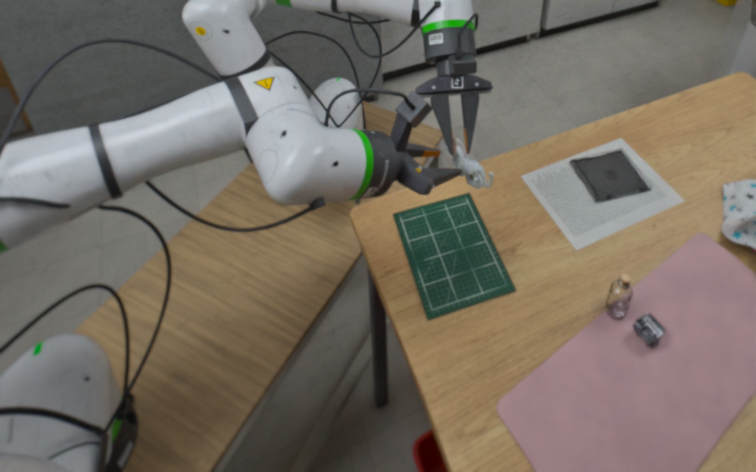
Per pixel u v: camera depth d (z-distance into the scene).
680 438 0.950
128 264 1.984
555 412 0.966
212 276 1.315
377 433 1.602
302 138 0.809
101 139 0.779
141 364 0.913
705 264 1.203
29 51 1.856
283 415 1.630
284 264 1.345
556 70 2.945
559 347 1.053
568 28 3.249
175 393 1.125
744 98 1.648
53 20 1.842
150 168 0.806
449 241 1.220
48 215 0.741
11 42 1.822
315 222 1.441
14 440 0.871
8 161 0.735
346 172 0.831
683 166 1.425
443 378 1.002
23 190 0.724
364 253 1.198
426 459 1.497
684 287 1.158
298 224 1.435
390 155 0.900
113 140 0.787
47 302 1.884
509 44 3.100
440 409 0.963
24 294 1.908
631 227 1.272
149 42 2.012
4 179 0.722
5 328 1.834
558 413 0.965
